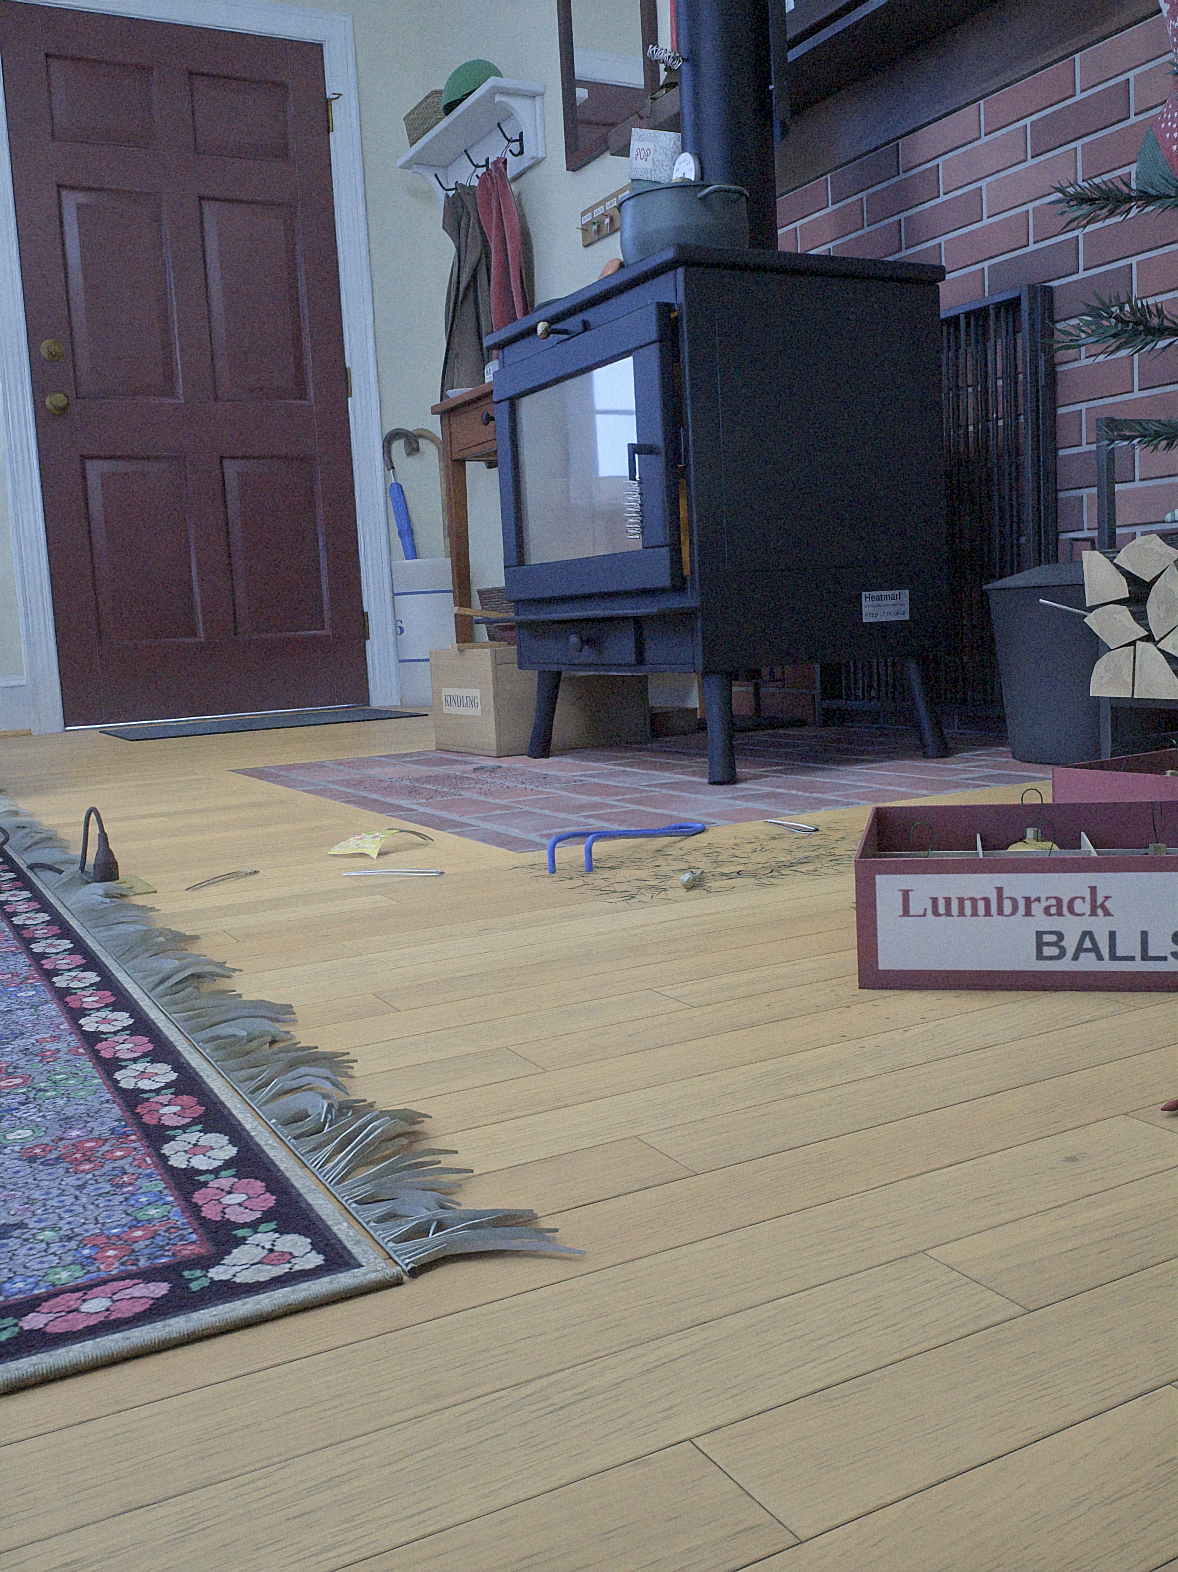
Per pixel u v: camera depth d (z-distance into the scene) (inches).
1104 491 72.92
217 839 69.25
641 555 81.75
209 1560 15.09
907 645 86.19
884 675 107.86
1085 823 43.18
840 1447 16.51
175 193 164.27
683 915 46.01
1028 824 43.59
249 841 67.97
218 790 91.44
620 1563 14.69
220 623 170.46
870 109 104.25
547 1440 16.98
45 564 160.21
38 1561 15.22
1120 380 86.53
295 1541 15.34
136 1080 31.22
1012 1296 19.84
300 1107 28.42
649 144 112.38
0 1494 16.48
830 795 73.34
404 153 176.58
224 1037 34.20
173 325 165.59
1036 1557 14.42
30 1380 18.79
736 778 80.60
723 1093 28.86
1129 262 85.23
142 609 166.22
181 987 38.78
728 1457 16.44
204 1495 16.25
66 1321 20.25
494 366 132.36
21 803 90.24
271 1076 30.25
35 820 79.39
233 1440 17.35
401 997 37.76
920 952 35.58
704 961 39.82
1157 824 42.68
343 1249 22.15
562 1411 17.59
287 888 54.86
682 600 80.41
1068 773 51.59
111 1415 18.05
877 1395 17.55
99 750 131.66
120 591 164.91
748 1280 20.77
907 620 86.05
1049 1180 23.69
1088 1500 15.28
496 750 103.65
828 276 81.49
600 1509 15.60
